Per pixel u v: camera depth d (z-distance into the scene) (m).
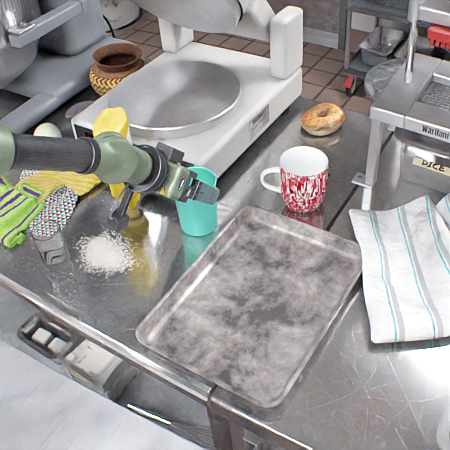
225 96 1.103
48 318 1.550
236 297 0.884
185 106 1.085
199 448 0.750
